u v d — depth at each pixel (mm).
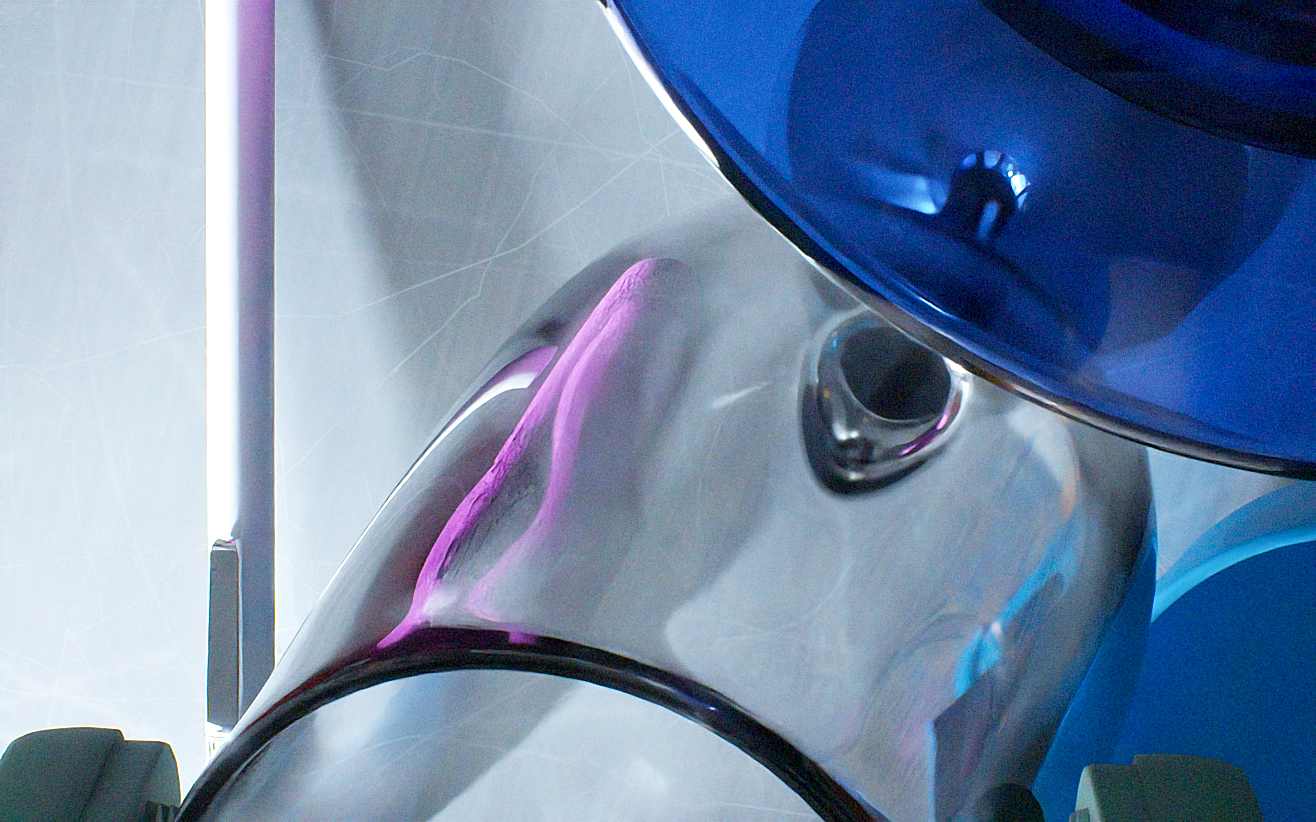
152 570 450
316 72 422
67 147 433
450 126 420
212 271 420
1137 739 407
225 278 419
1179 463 412
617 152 416
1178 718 410
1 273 441
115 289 438
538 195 420
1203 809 212
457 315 428
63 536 452
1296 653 409
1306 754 414
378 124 422
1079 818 218
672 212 417
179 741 458
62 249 438
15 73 431
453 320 428
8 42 430
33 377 445
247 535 428
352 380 434
